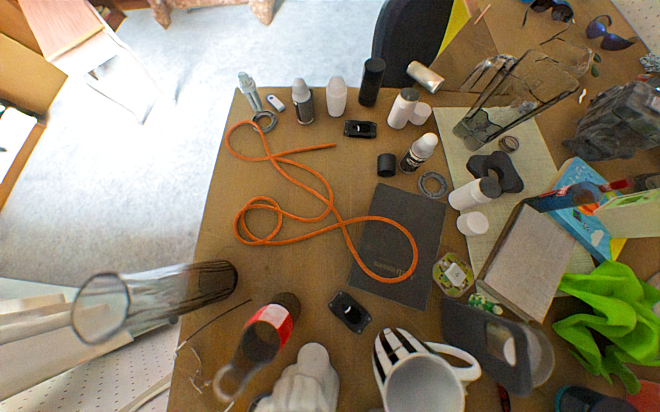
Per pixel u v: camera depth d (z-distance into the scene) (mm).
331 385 264
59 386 373
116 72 1542
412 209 361
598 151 352
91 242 1095
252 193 401
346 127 431
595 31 511
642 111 292
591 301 272
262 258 362
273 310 238
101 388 387
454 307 290
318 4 1732
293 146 432
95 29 856
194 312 335
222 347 318
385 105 461
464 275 315
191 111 1372
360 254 339
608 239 332
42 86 1411
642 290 298
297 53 1523
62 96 1485
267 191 402
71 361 337
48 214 1158
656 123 284
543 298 290
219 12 1744
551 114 448
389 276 327
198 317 332
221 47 1579
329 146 425
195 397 295
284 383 213
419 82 466
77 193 1198
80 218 1144
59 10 927
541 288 294
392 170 368
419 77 456
